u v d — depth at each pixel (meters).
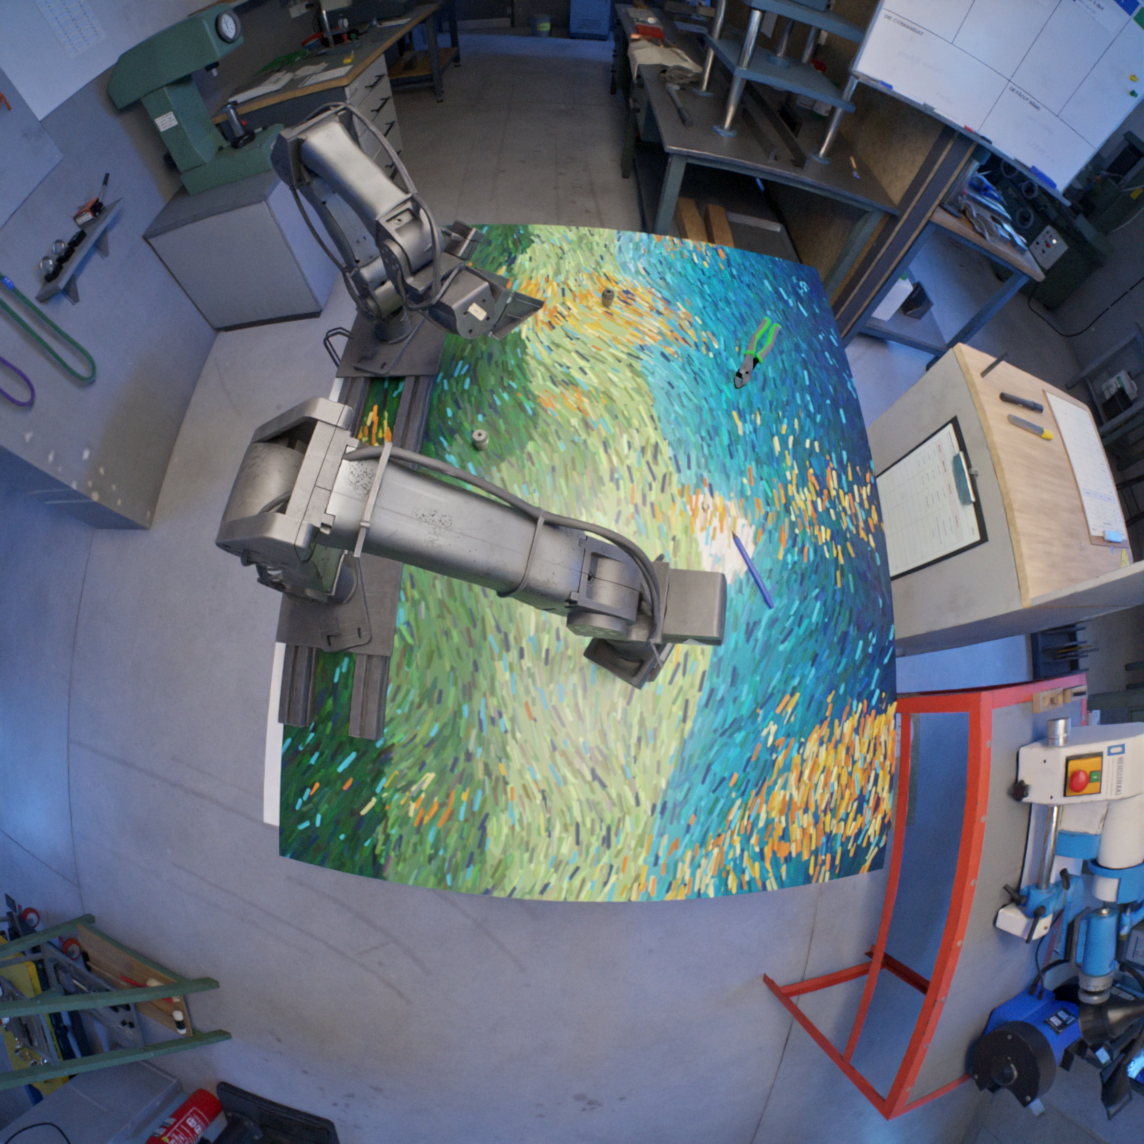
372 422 0.774
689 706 0.662
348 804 0.616
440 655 0.676
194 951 1.086
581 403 0.786
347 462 0.250
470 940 1.185
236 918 1.150
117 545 1.490
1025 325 2.001
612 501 0.741
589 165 2.090
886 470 0.823
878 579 0.715
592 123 2.260
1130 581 0.304
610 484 0.748
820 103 1.082
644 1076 1.023
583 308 0.845
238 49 1.025
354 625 0.629
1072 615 0.562
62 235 0.726
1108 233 1.241
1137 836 0.289
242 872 1.203
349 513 0.248
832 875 0.587
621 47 1.763
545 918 1.212
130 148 0.823
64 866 1.101
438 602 0.696
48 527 1.507
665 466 0.758
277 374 1.686
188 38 0.523
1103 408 1.617
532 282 0.862
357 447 0.255
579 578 0.327
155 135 0.902
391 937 1.176
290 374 1.684
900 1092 0.385
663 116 1.044
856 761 0.637
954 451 0.617
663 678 0.672
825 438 0.783
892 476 0.802
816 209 1.514
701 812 0.621
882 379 1.739
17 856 1.062
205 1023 0.981
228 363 1.710
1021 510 0.493
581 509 0.736
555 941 1.190
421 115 2.316
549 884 0.593
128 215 0.977
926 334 1.593
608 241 0.903
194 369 1.645
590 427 0.774
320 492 0.240
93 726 1.294
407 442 0.719
